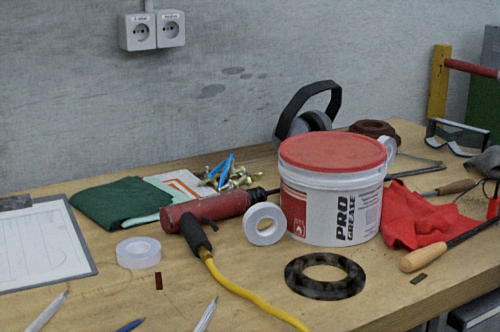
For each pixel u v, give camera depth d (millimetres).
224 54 1375
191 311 805
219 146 1453
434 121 1420
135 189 1125
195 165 1319
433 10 1686
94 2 1176
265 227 1040
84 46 1197
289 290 854
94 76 1229
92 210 1053
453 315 938
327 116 1408
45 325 768
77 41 1185
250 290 854
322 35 1505
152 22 1203
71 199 1107
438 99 1734
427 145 1455
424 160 1356
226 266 917
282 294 845
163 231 1024
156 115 1336
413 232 988
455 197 1161
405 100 1745
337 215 948
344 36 1544
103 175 1262
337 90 1372
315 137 1061
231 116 1443
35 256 932
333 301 828
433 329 958
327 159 960
